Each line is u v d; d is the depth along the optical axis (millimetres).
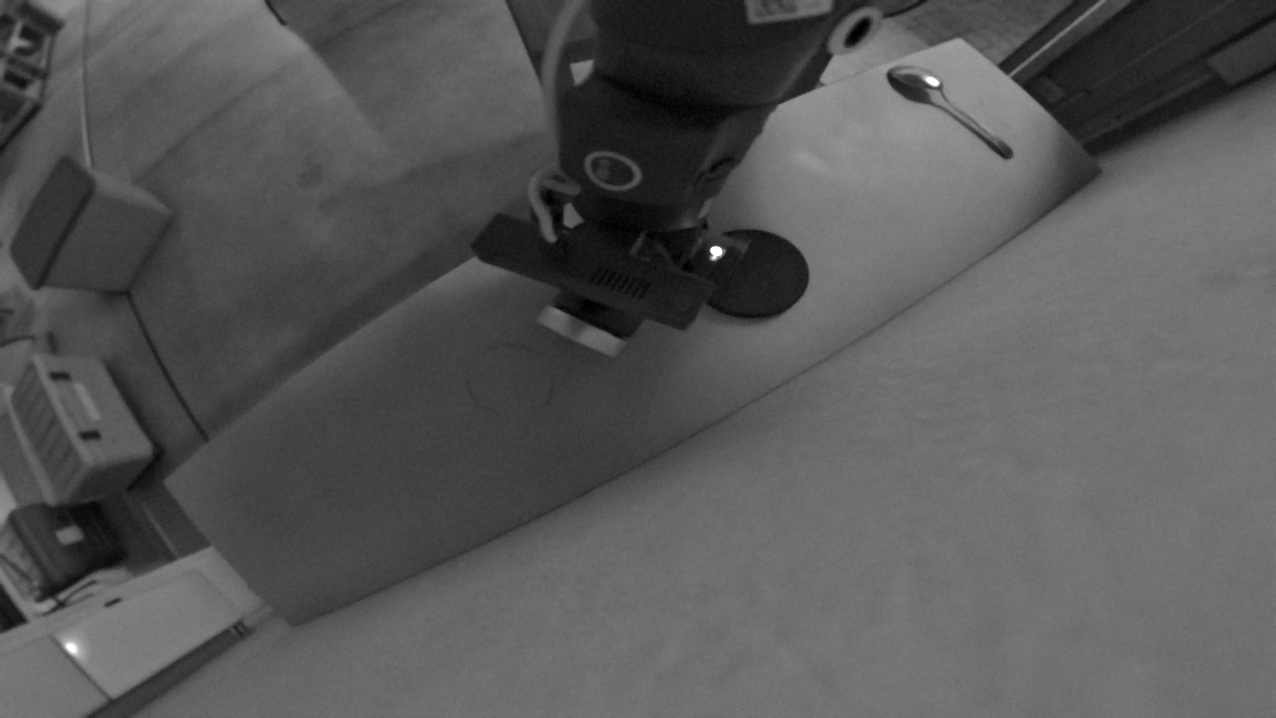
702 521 213
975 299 311
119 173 1398
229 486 414
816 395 326
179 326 1368
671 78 154
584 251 245
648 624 139
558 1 470
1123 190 305
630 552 218
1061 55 478
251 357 1365
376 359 422
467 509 416
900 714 57
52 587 856
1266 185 124
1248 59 253
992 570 83
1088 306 176
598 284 240
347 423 419
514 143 1400
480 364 422
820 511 162
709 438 380
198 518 411
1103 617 52
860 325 425
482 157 1398
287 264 1380
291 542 412
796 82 701
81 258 1073
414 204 1390
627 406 421
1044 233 360
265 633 442
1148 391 100
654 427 420
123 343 1363
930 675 63
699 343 424
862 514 143
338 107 1408
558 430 420
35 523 944
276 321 1371
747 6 116
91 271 1147
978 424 153
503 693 124
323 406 419
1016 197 433
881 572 107
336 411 419
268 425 418
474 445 419
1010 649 59
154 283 1375
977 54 442
